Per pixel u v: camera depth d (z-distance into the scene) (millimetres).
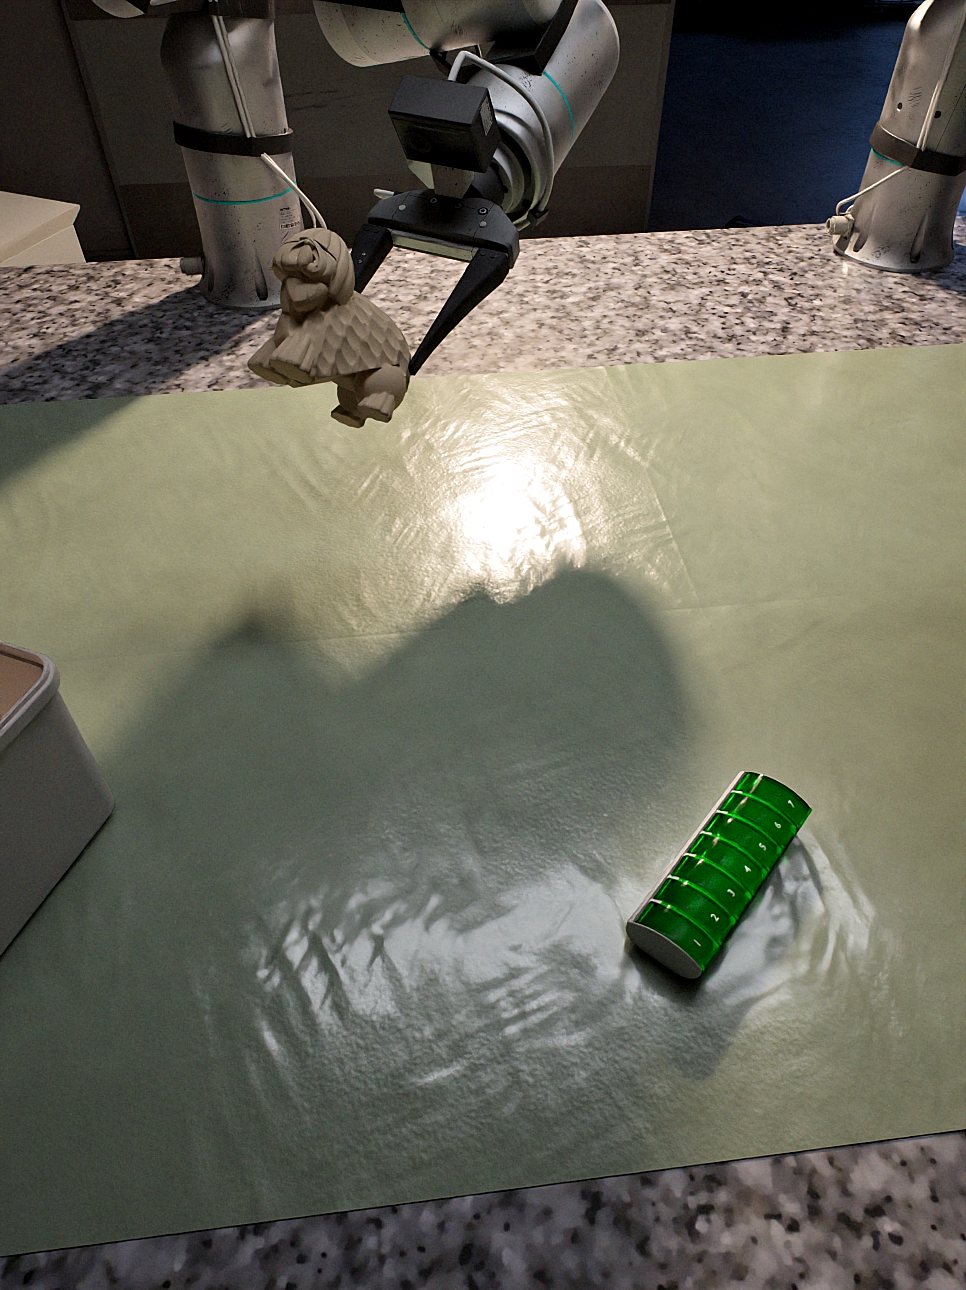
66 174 2657
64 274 1162
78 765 535
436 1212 430
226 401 941
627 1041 484
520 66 684
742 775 578
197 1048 483
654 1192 435
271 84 958
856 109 4141
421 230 668
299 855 565
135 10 832
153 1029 490
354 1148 449
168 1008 498
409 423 910
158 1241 422
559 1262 416
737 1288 408
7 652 508
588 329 1048
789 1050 480
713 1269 413
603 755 617
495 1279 411
